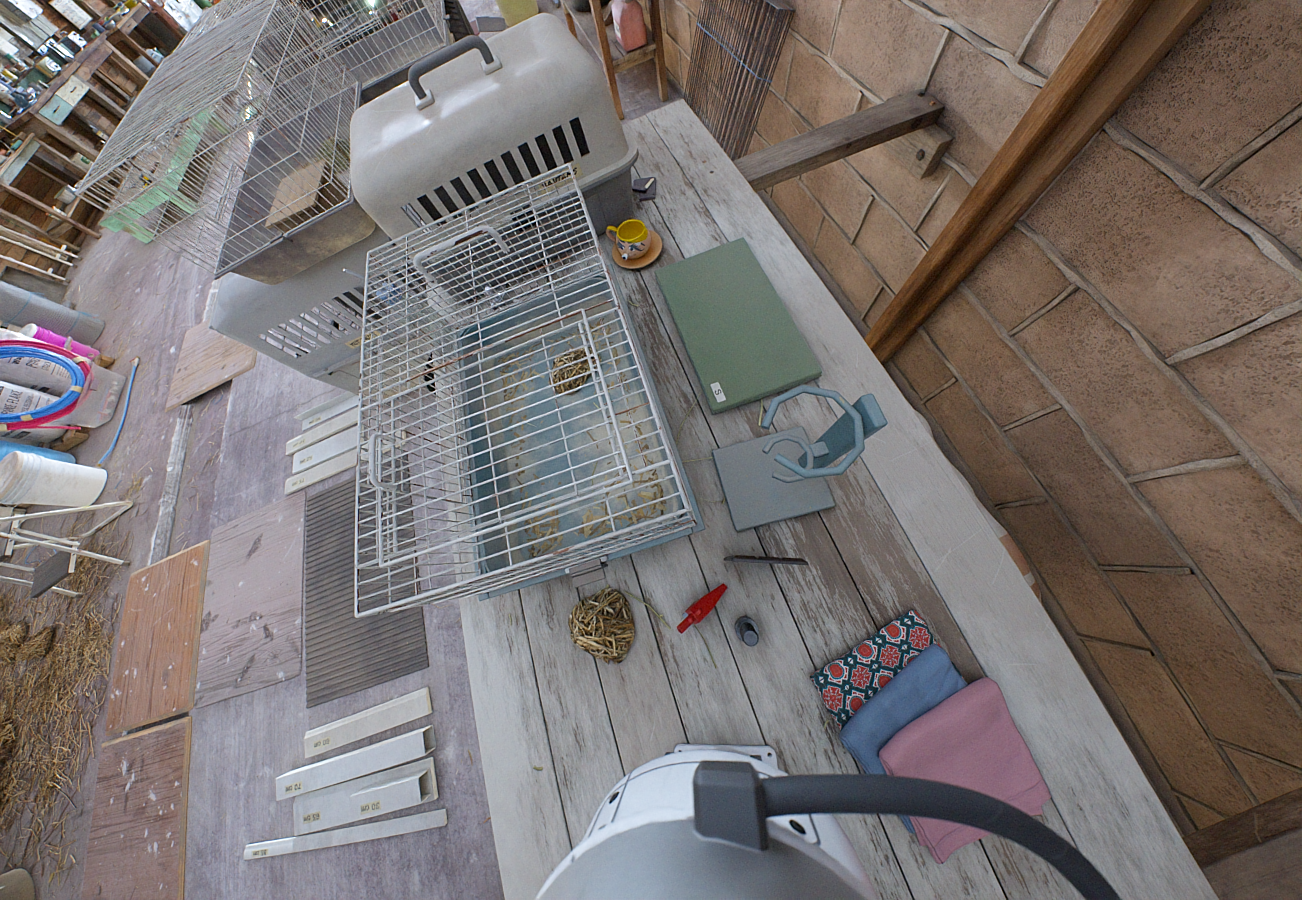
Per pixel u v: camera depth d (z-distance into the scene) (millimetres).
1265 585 517
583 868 52
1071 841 328
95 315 2735
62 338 2435
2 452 1879
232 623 1501
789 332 569
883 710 380
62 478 1859
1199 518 583
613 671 474
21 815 1384
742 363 567
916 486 477
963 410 1044
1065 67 489
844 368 553
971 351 945
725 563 493
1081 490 782
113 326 2731
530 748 459
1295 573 479
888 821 366
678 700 448
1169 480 612
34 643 1639
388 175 513
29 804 1395
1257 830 327
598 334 664
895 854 356
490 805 444
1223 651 597
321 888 1085
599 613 473
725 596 479
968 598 422
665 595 494
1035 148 589
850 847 75
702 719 435
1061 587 914
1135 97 481
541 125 529
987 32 624
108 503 1791
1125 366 624
